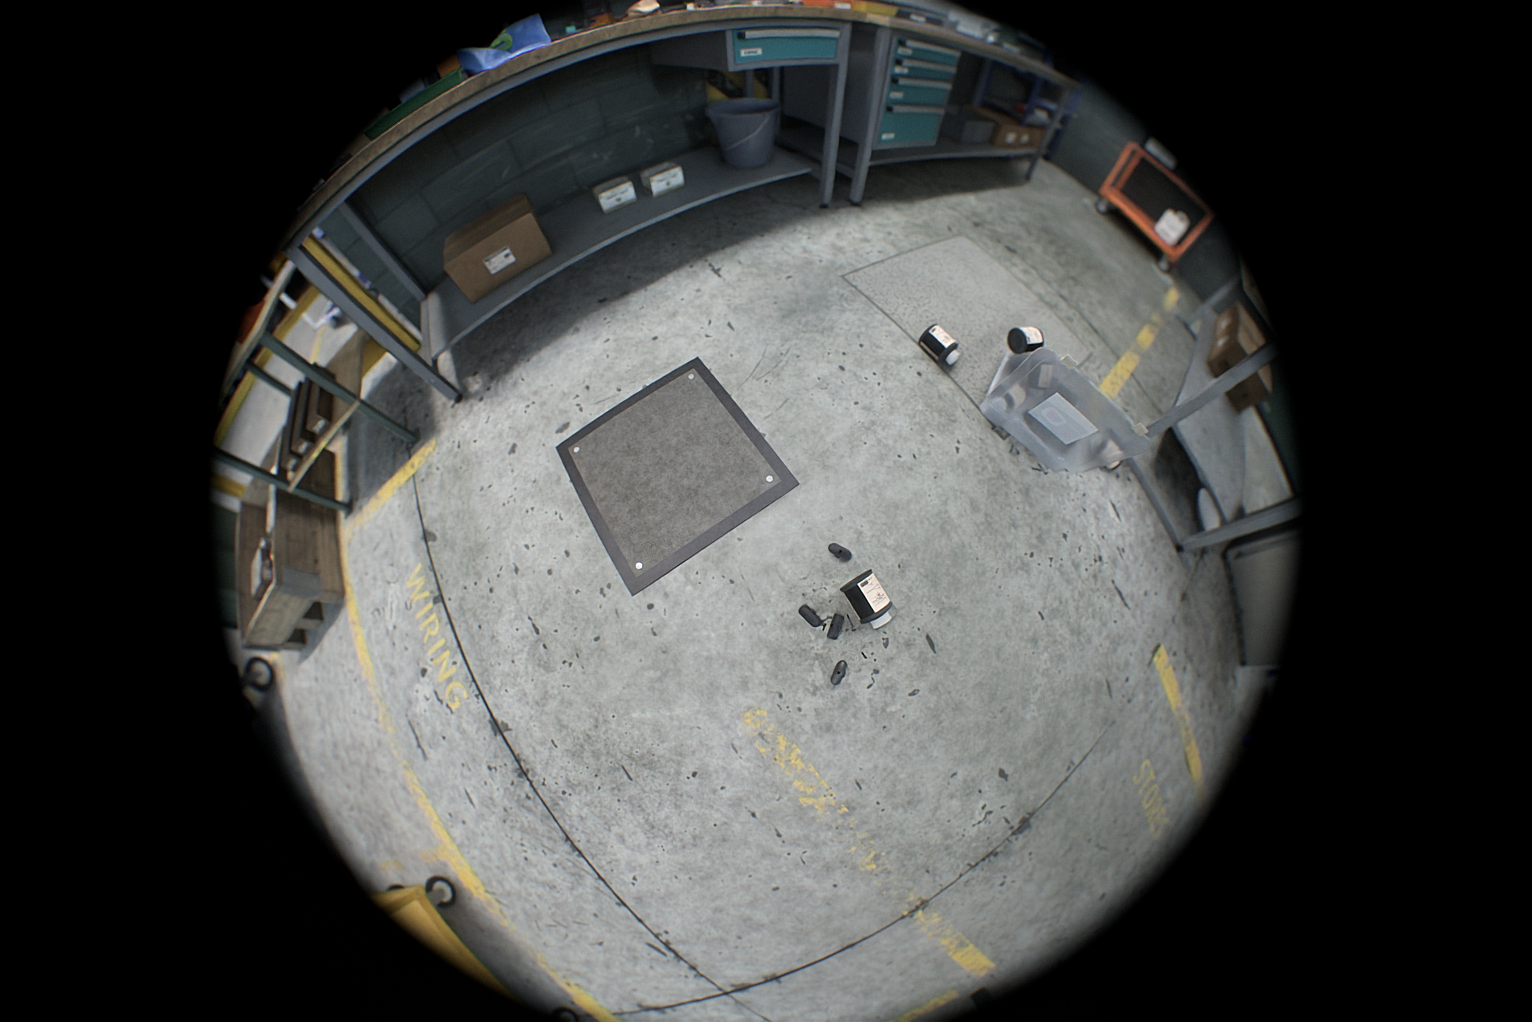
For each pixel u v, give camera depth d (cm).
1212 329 89.9
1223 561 81.6
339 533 95.9
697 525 93.4
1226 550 81.0
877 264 120.3
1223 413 74.3
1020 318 113.7
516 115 71.0
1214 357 76.5
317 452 71.9
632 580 89.9
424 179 68.7
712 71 91.3
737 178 114.5
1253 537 68.0
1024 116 125.8
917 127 98.7
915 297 115.1
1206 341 86.1
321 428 70.7
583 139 96.5
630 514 94.6
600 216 110.1
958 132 130.6
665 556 91.4
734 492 95.5
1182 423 72.3
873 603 79.0
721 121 94.5
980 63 108.6
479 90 33.2
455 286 105.2
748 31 48.1
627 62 72.9
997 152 138.1
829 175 115.5
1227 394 76.9
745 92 104.2
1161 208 120.5
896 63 65.9
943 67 67.6
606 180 120.3
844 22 50.7
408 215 75.4
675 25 40.1
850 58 72.7
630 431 101.4
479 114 61.5
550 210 117.6
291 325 60.8
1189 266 129.1
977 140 137.8
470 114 59.3
